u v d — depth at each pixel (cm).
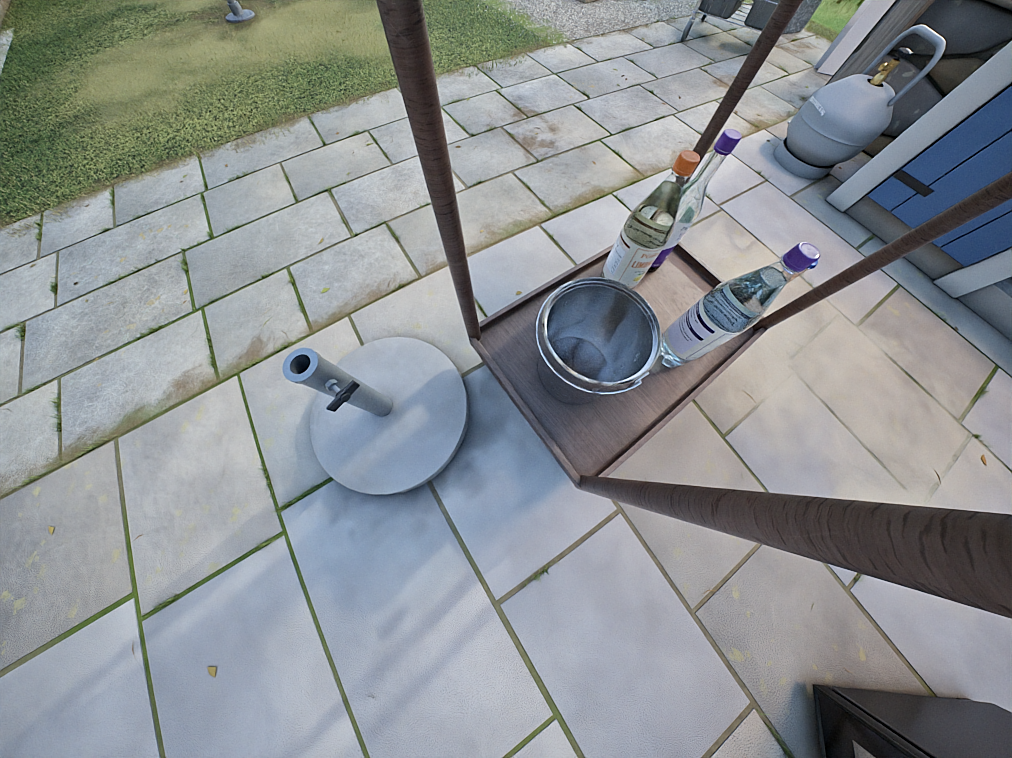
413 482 56.2
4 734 41.8
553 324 50.2
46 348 69.0
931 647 50.0
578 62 131.5
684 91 124.4
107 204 89.7
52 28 144.7
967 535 6.7
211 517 56.0
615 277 55.8
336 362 69.7
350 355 65.6
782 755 44.2
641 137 108.4
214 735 43.4
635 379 36.5
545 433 50.1
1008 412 69.1
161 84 119.8
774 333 76.1
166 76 122.2
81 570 51.3
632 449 49.4
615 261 53.1
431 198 26.8
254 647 48.3
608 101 118.1
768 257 86.7
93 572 51.3
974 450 65.0
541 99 116.9
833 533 9.7
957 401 70.0
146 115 110.2
